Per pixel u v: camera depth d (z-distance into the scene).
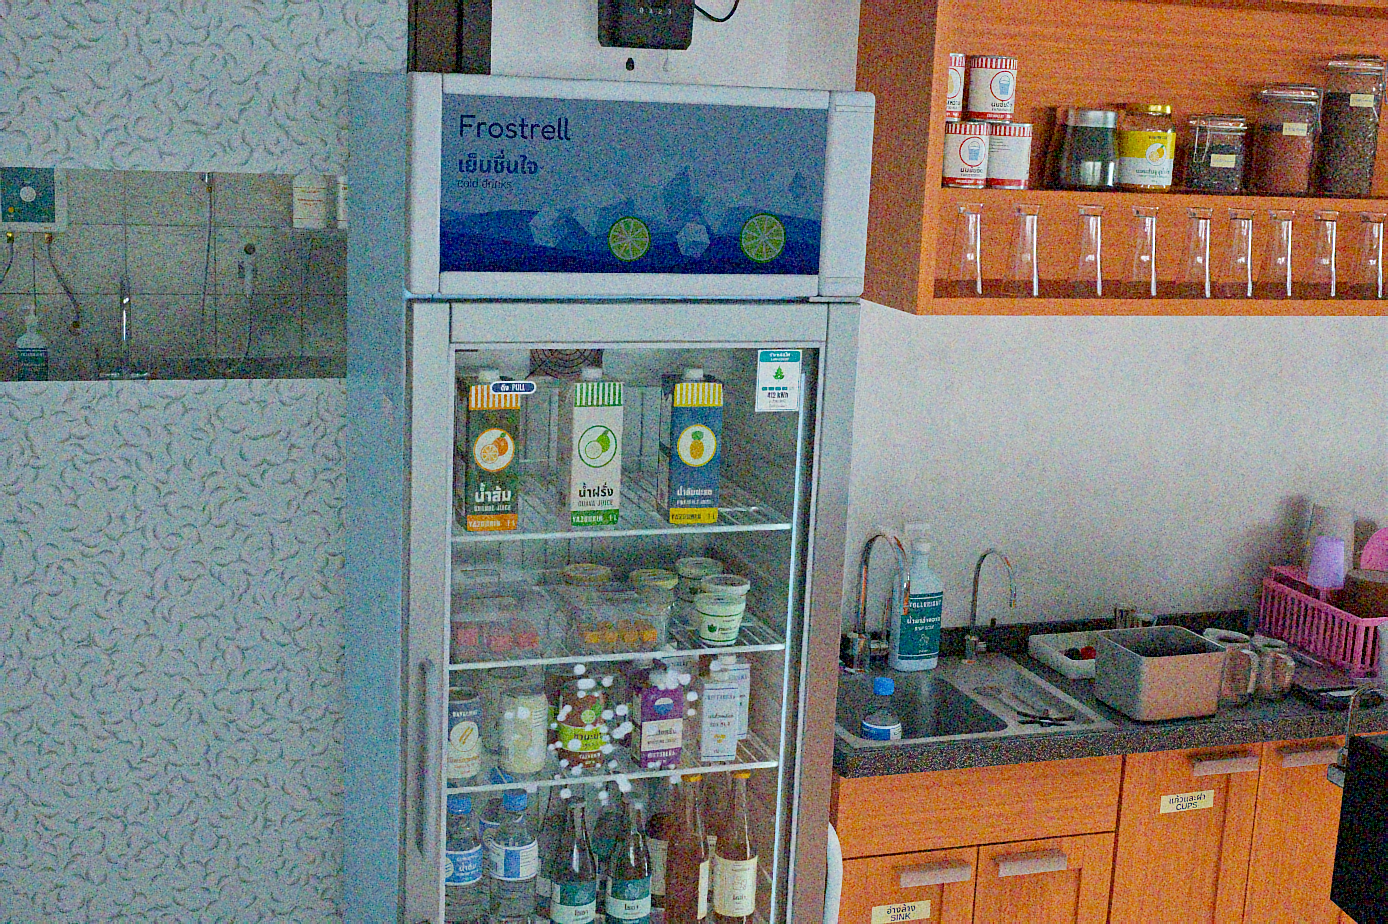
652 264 2.275
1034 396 3.207
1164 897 3.026
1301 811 3.083
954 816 2.850
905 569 2.941
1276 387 3.369
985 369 3.165
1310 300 3.017
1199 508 3.369
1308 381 3.389
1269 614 3.388
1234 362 3.328
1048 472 3.248
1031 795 2.889
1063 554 3.294
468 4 2.658
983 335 3.150
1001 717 2.928
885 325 3.086
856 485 3.130
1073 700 3.026
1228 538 3.403
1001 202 2.953
